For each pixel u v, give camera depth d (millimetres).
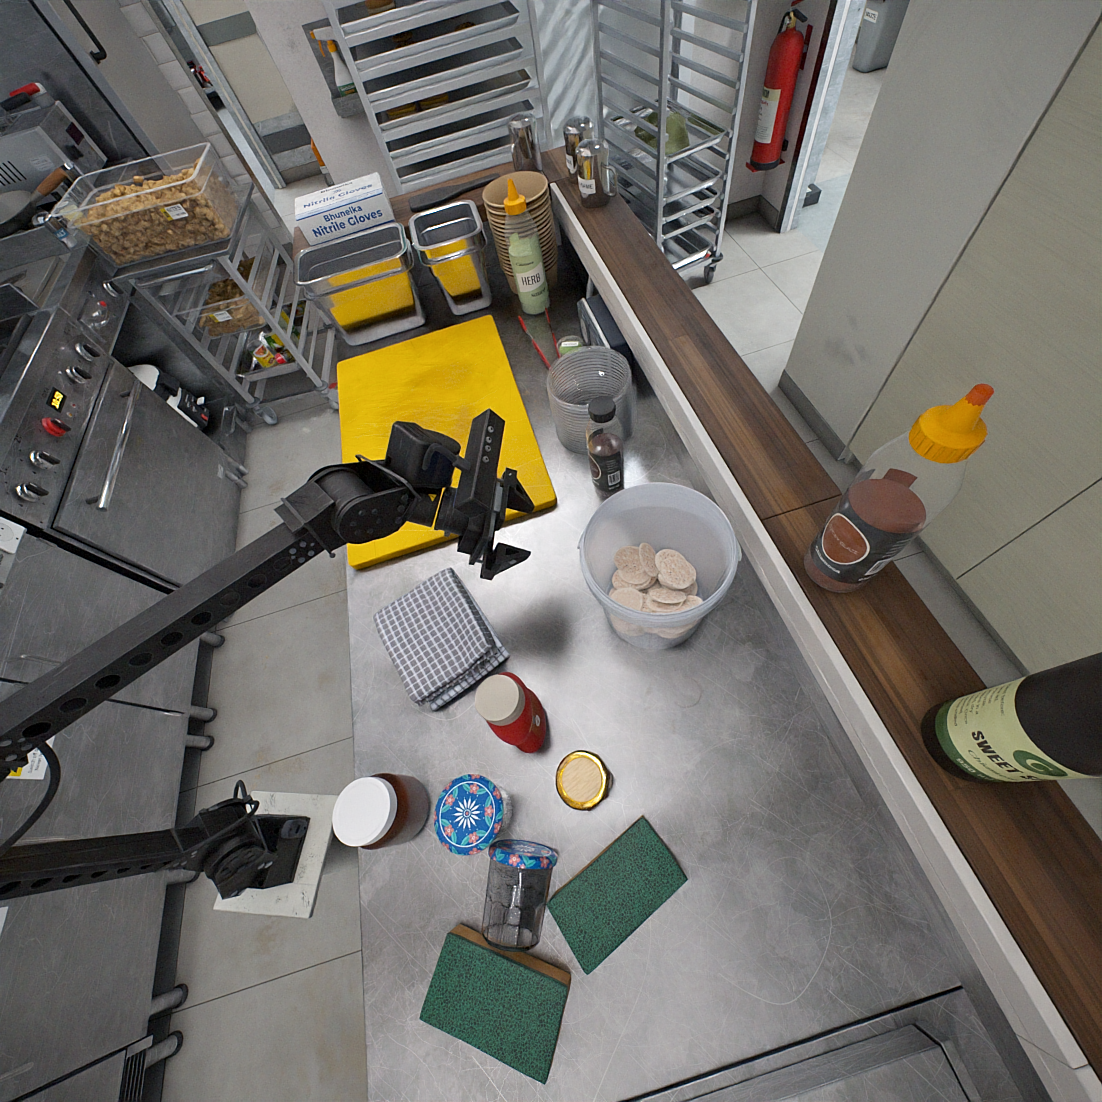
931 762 446
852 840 553
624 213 994
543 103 1722
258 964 1322
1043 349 1042
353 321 1099
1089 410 994
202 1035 1263
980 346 1175
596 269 938
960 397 1270
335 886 1389
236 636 1855
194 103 2539
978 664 1439
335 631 1805
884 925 513
